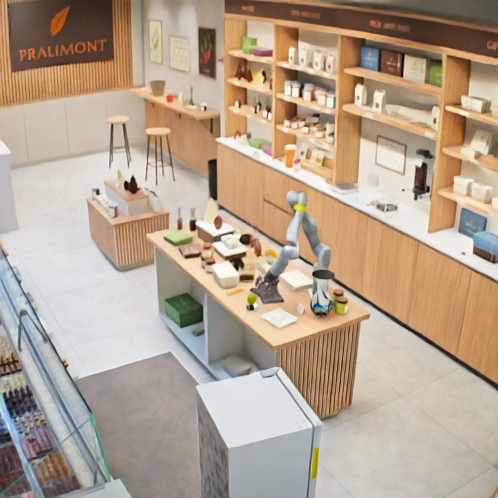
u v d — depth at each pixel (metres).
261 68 6.808
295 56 5.895
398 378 4.559
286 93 6.113
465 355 4.559
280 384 3.113
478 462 3.707
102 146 9.806
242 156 6.817
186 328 4.963
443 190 4.619
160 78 9.221
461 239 4.699
